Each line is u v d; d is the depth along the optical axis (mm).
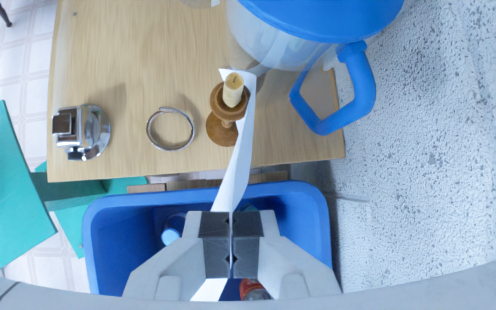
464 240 186
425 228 238
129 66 396
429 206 233
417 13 219
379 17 163
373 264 340
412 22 229
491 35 145
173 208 729
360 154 369
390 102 287
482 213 168
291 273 71
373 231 341
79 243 1151
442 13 188
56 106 382
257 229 86
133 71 396
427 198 236
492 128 161
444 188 212
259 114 405
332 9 157
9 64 1207
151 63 399
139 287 60
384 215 314
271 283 81
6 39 1217
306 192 430
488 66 154
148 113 392
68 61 389
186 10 411
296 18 158
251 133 276
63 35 392
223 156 395
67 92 385
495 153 159
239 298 720
